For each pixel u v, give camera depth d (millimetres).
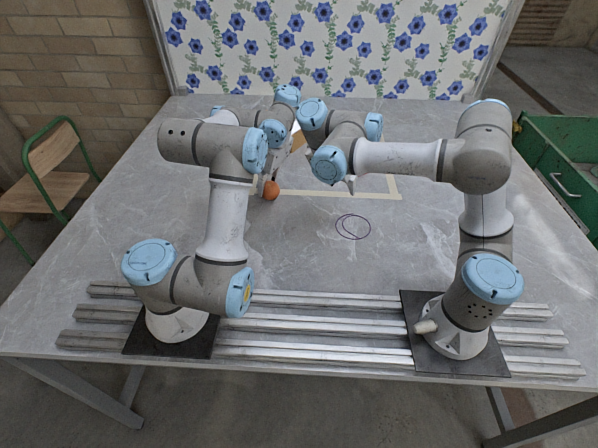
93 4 1410
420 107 1448
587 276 782
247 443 1260
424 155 434
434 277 778
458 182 419
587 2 4512
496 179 393
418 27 1292
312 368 622
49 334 670
